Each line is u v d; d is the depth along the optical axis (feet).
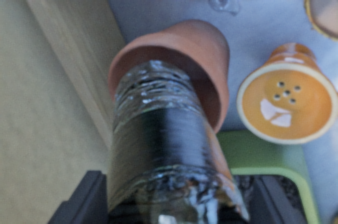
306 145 1.177
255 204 0.382
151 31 1.140
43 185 1.116
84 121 1.316
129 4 1.110
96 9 1.073
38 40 1.140
